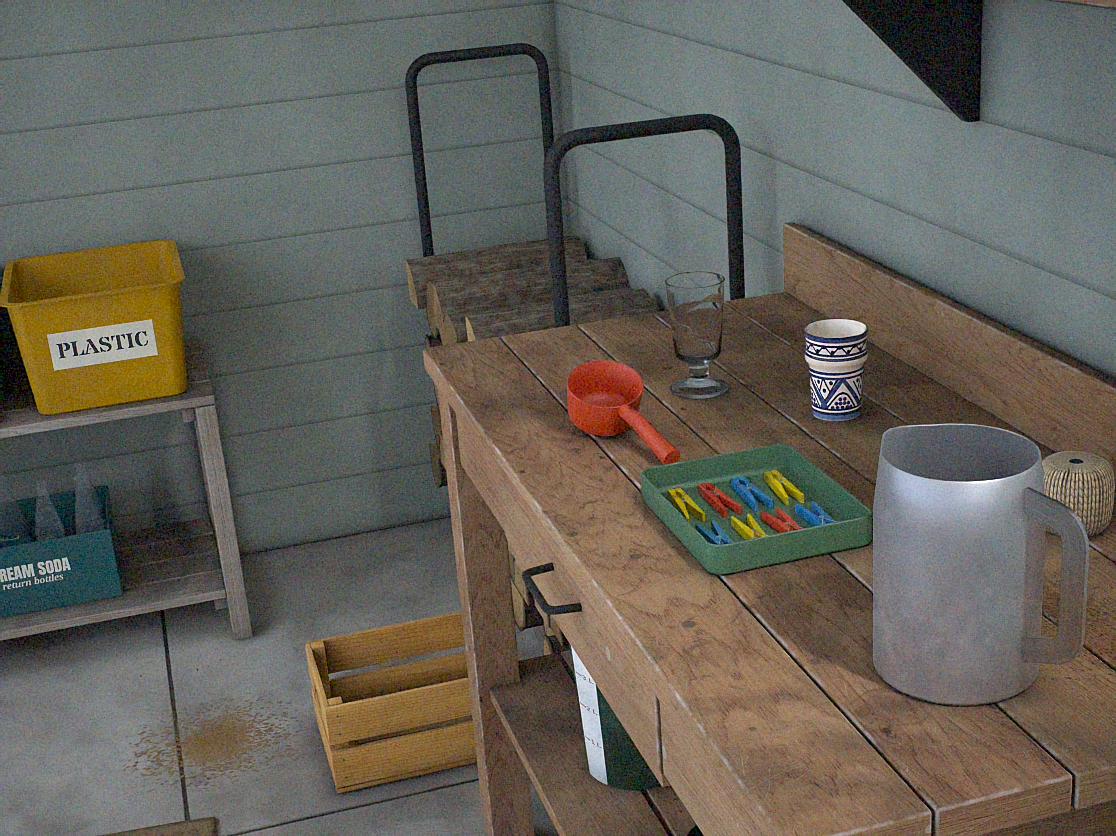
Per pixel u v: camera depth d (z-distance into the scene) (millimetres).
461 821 2640
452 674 3007
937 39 1803
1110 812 1246
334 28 3374
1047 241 1759
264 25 3330
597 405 1948
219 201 3424
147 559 3437
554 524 1676
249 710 3033
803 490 1702
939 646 1264
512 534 1987
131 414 3089
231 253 3469
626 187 3210
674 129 2405
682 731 1331
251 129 3393
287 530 3723
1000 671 1269
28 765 2901
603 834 2044
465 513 2308
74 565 3223
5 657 3308
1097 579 1471
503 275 3263
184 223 3417
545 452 1873
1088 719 1250
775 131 2436
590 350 2228
